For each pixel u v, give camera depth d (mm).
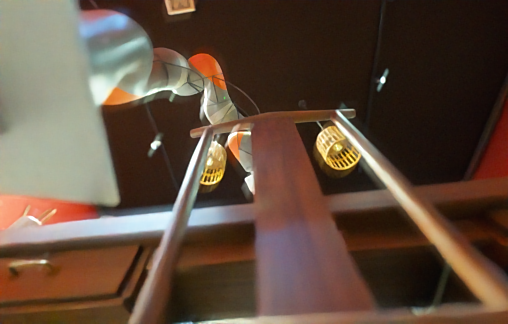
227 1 1967
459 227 424
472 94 2378
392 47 2151
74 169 313
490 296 234
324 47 2150
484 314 206
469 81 2311
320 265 290
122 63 460
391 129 2577
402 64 2228
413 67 2242
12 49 237
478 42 2131
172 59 720
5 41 233
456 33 2093
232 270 522
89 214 2980
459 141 2655
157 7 1988
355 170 2859
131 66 508
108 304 379
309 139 2639
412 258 501
